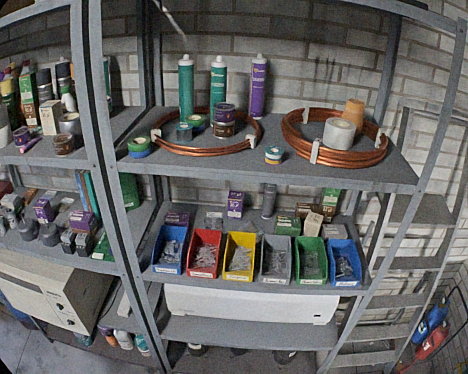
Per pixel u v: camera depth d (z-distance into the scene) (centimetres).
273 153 79.8
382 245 152.6
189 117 96.8
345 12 93.0
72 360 159.1
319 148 80.2
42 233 107.0
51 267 111.7
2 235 110.2
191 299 126.6
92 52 62.1
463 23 50.1
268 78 109.6
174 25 100.0
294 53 103.5
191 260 112.2
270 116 111.0
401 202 126.5
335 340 132.1
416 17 52.6
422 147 119.4
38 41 101.5
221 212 135.9
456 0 80.4
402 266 126.6
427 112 102.8
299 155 85.5
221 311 130.2
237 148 88.1
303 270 110.6
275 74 108.5
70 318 116.5
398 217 119.3
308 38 100.0
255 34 100.7
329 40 99.6
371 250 125.7
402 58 99.6
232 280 105.8
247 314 130.4
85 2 56.4
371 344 185.1
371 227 125.6
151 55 104.5
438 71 99.8
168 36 102.4
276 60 105.5
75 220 112.5
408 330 144.2
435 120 111.8
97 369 158.3
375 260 129.6
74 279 113.6
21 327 168.2
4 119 82.0
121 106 115.2
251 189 137.7
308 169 80.3
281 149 82.0
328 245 113.8
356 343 186.9
